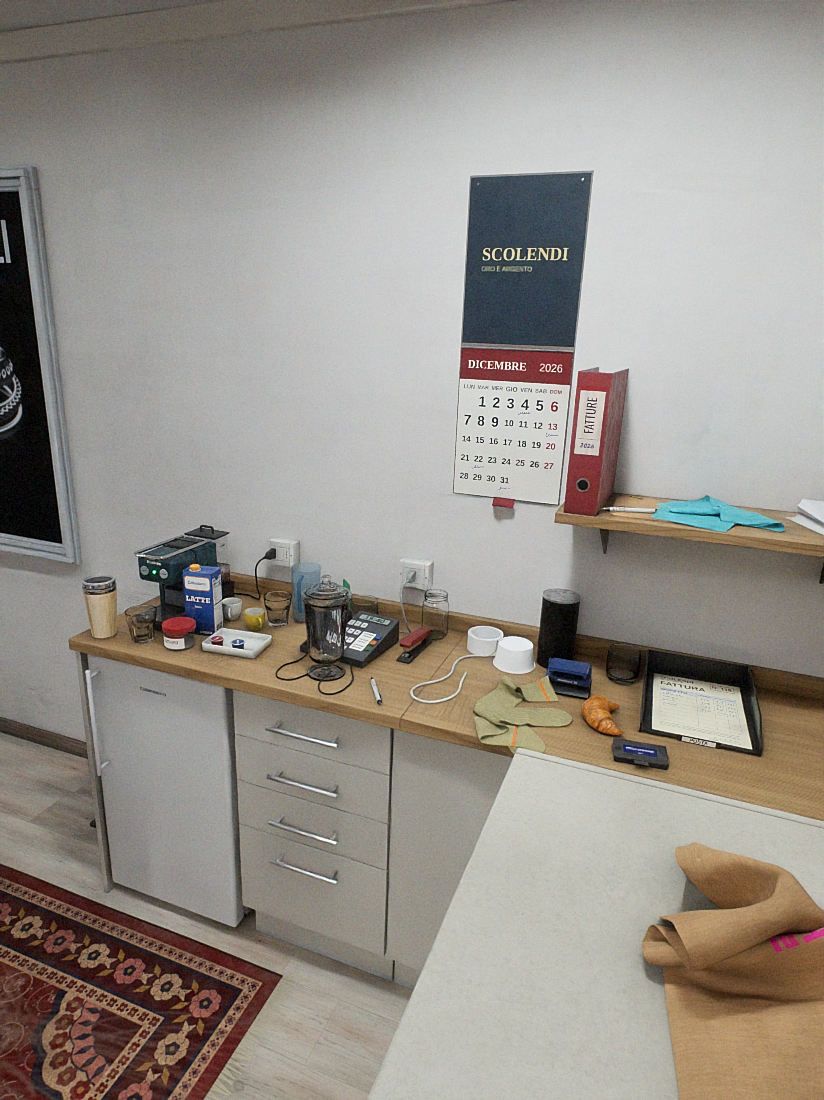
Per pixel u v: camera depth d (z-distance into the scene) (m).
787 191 1.540
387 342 1.965
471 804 1.636
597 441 1.544
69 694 2.861
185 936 2.084
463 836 1.669
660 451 1.780
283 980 1.961
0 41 2.123
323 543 2.222
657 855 0.620
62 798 2.672
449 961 0.509
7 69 2.172
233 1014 1.858
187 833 2.037
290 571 2.297
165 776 2.005
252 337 2.115
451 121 1.750
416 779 1.674
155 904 2.204
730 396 1.689
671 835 0.646
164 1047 1.768
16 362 2.471
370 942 1.876
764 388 1.658
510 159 1.724
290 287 2.026
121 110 2.070
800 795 1.397
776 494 1.710
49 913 2.151
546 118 1.672
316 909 1.917
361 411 2.051
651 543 1.850
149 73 2.006
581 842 0.633
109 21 1.978
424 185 1.814
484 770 1.598
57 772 2.823
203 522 2.373
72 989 1.912
